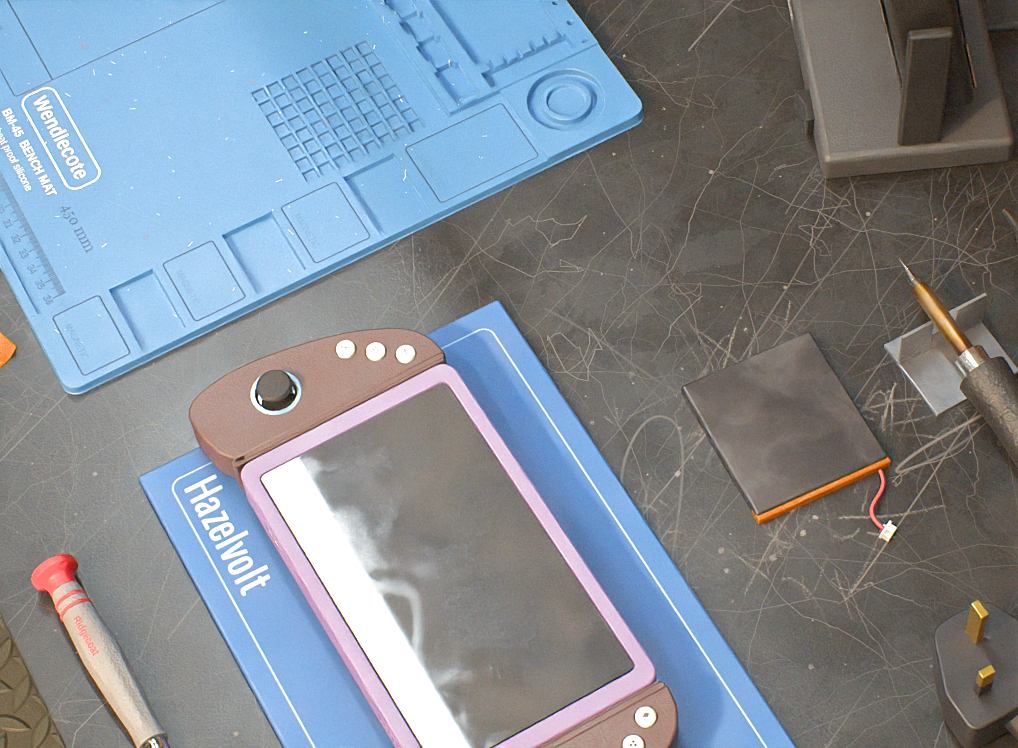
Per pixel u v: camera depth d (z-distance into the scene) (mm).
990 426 1056
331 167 1167
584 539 1050
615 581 1038
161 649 1040
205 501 1071
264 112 1187
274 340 1119
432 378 1069
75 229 1156
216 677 1032
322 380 1072
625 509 1056
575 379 1098
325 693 1019
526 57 1190
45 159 1179
